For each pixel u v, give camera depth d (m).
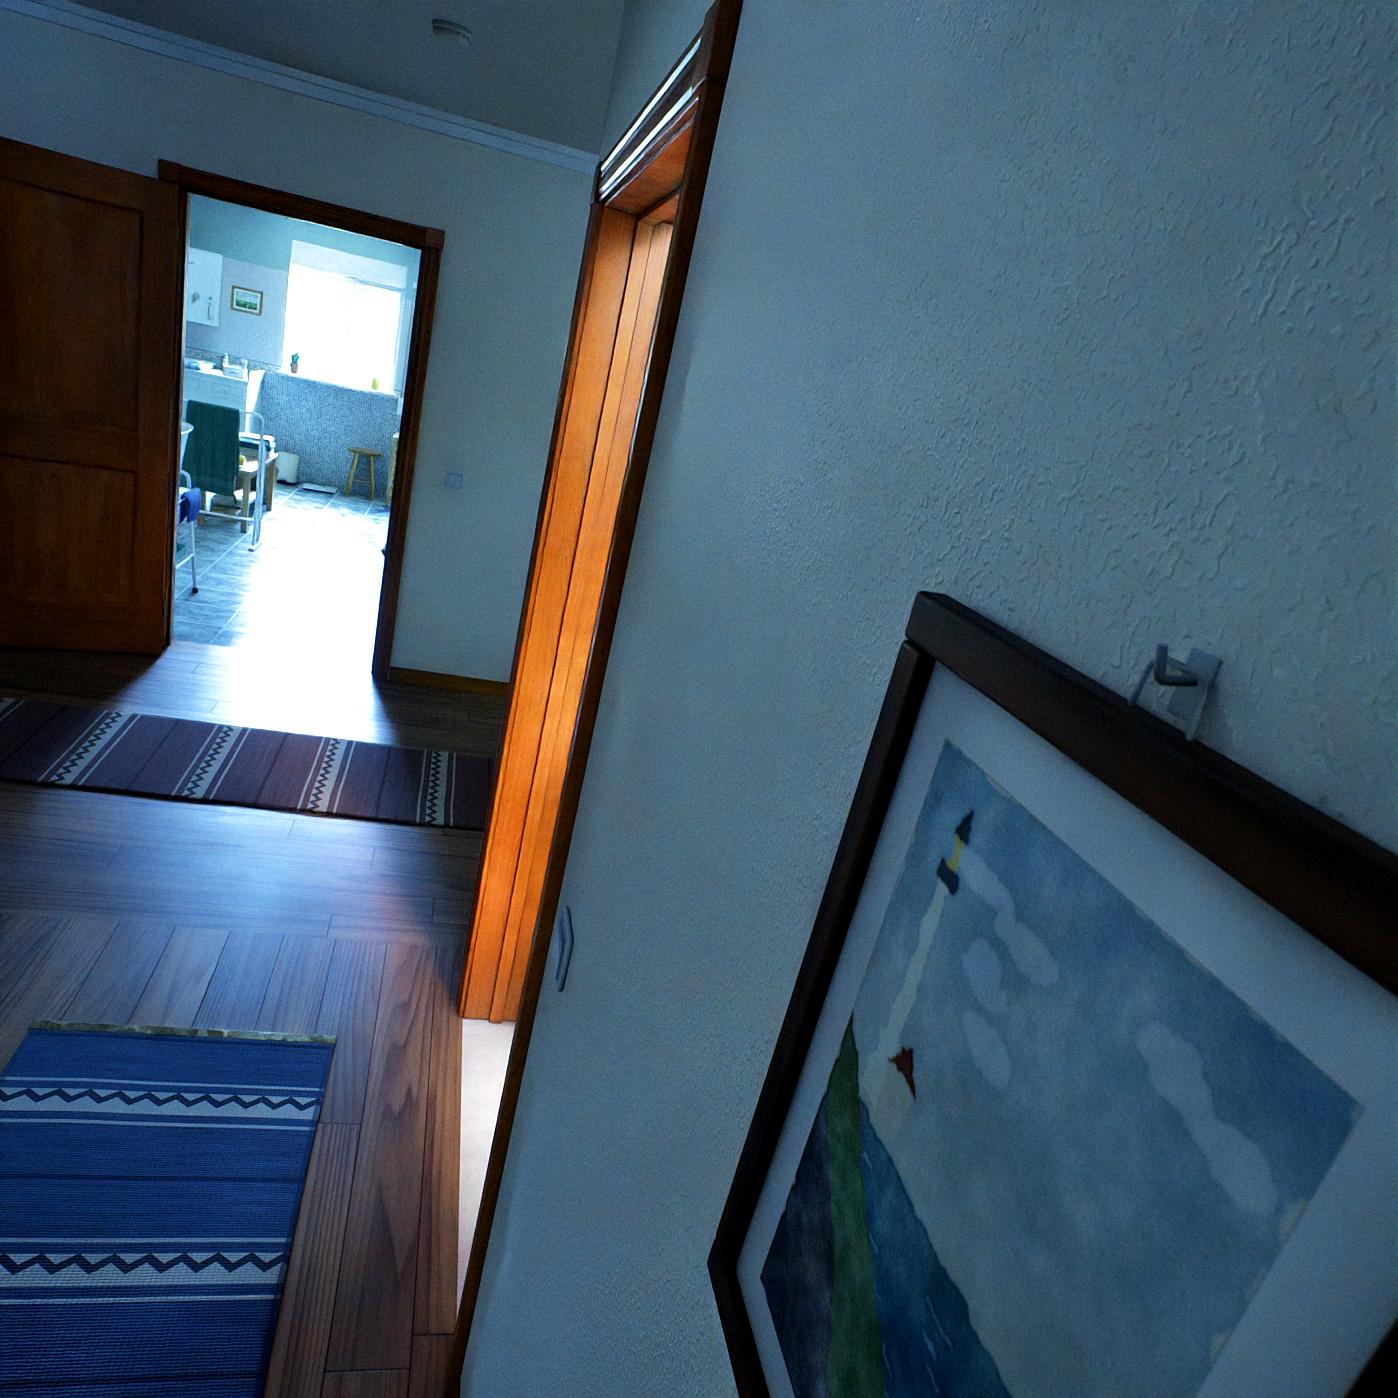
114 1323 1.690
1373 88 0.244
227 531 7.018
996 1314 0.306
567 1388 0.894
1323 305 0.250
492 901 2.517
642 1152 0.760
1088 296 0.348
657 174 1.499
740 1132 0.566
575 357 2.052
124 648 4.482
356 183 4.075
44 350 3.904
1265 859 0.224
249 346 8.844
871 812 0.425
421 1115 2.288
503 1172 1.490
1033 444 0.370
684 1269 0.627
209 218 8.418
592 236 1.971
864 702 0.484
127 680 4.229
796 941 0.526
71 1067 2.189
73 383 3.990
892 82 0.555
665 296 1.055
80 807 3.206
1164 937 0.260
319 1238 1.930
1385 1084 0.197
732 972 0.617
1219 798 0.239
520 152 4.120
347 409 9.198
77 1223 1.846
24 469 4.036
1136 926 0.271
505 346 4.424
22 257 3.758
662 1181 0.699
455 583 4.799
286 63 3.786
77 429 4.057
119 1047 2.274
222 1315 1.741
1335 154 0.252
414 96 3.836
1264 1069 0.225
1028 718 0.321
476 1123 2.302
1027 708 0.322
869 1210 0.392
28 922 2.621
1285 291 0.262
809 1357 0.425
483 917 2.530
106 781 3.388
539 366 4.483
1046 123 0.390
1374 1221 0.196
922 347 0.473
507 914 2.540
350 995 2.631
